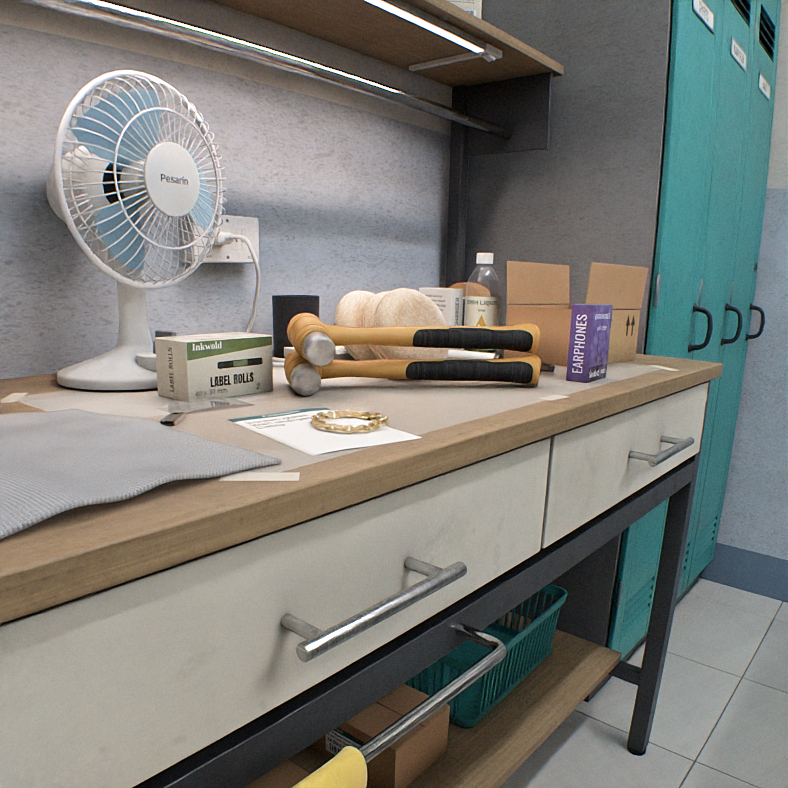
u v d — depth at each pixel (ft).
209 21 3.014
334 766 1.389
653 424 3.033
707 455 5.822
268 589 1.370
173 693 1.231
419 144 4.321
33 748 1.029
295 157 3.582
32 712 1.018
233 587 1.296
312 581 1.467
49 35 2.497
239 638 1.334
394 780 3.112
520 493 2.137
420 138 4.317
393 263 4.362
